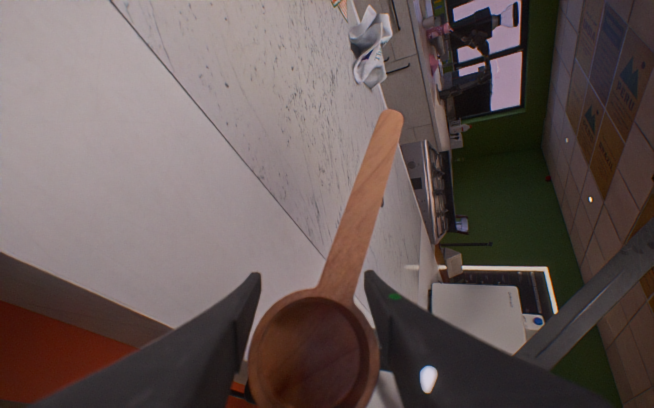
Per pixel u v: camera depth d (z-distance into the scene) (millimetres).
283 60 423
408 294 975
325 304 137
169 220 248
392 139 157
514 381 60
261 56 377
